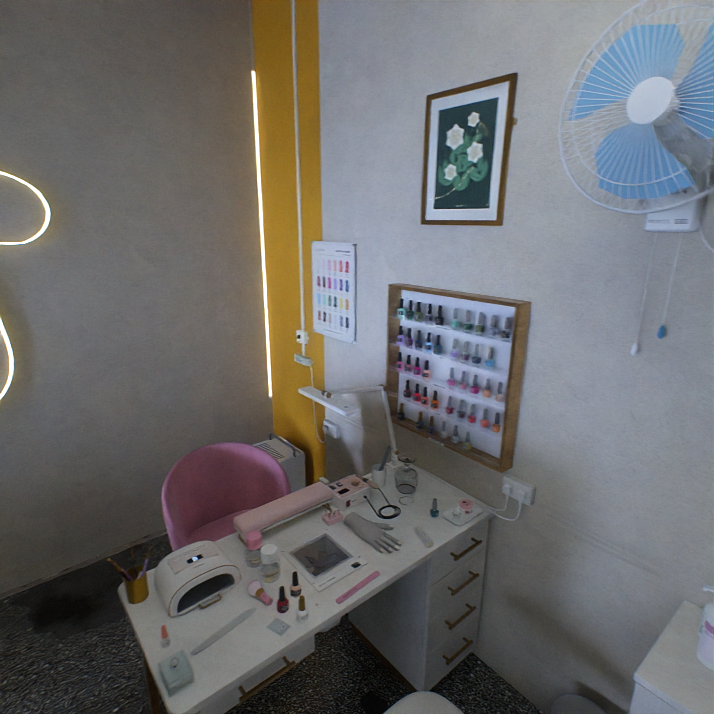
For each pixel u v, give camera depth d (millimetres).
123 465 2599
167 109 2344
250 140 2649
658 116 937
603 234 1329
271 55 2433
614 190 1083
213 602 1345
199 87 2416
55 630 2163
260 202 2758
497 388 1699
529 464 1657
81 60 2081
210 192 2570
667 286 1230
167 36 2274
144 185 2353
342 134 2114
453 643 1869
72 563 2542
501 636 1909
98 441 2486
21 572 2390
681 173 959
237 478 2297
